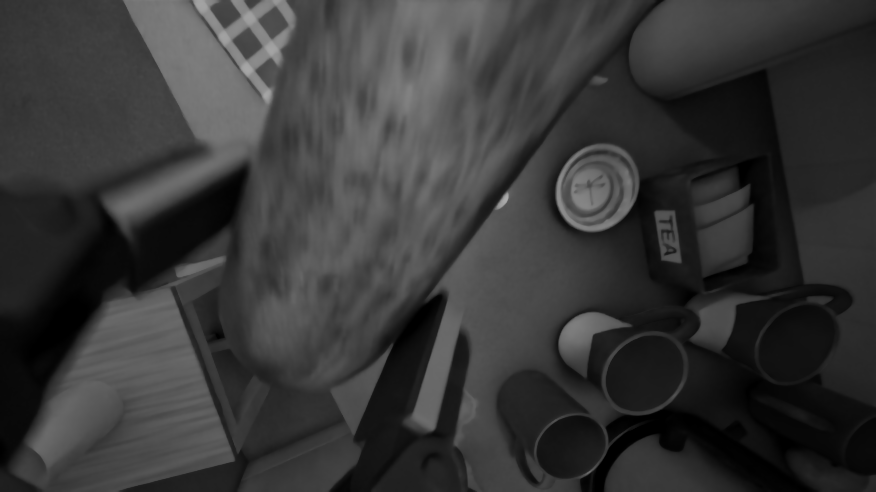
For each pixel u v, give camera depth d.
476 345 0.439
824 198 0.397
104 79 1.143
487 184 0.060
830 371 0.469
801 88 0.375
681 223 0.366
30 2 1.089
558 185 0.382
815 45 0.261
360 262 0.063
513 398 0.419
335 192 0.057
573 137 0.397
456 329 0.080
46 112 1.151
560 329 0.443
